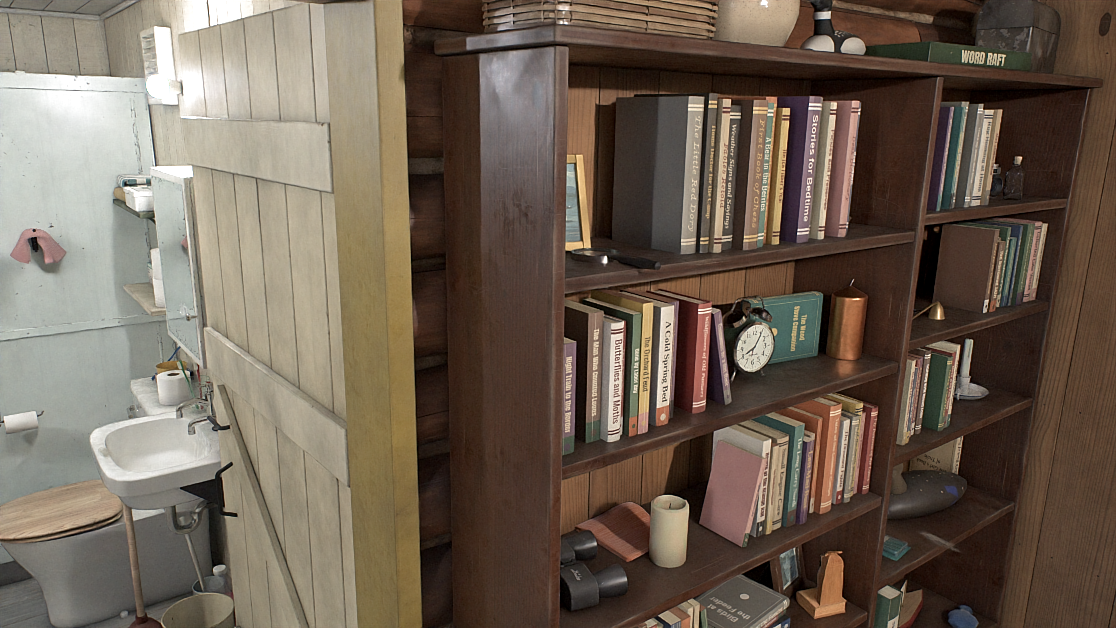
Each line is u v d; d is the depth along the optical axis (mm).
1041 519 2147
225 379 2060
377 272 1209
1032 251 1965
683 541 1400
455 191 1184
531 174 1022
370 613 1440
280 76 1528
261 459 1989
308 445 1641
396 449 1262
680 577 1373
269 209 1683
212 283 2105
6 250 2908
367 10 1112
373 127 1150
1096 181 1936
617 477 1570
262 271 1777
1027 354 2067
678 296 1331
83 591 2858
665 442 1224
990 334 2135
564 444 1137
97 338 3145
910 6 1935
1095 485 2030
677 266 1159
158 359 3298
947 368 1798
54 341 3059
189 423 2455
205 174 2010
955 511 2087
